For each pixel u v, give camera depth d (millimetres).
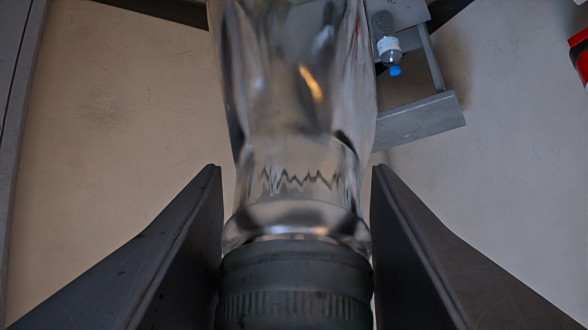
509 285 52
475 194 1256
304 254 73
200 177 83
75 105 1034
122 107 1102
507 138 1189
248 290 72
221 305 74
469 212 1265
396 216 70
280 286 70
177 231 65
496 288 51
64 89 1032
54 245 889
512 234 1137
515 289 51
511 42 1206
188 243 66
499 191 1190
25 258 846
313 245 74
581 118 1010
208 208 78
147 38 1223
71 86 1045
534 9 1148
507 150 1184
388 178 82
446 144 1369
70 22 1107
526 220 1108
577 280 965
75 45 1092
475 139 1280
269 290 70
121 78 1131
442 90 1105
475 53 1312
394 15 1154
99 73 1101
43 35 1051
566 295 982
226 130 1249
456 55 1374
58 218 915
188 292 66
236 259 76
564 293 987
